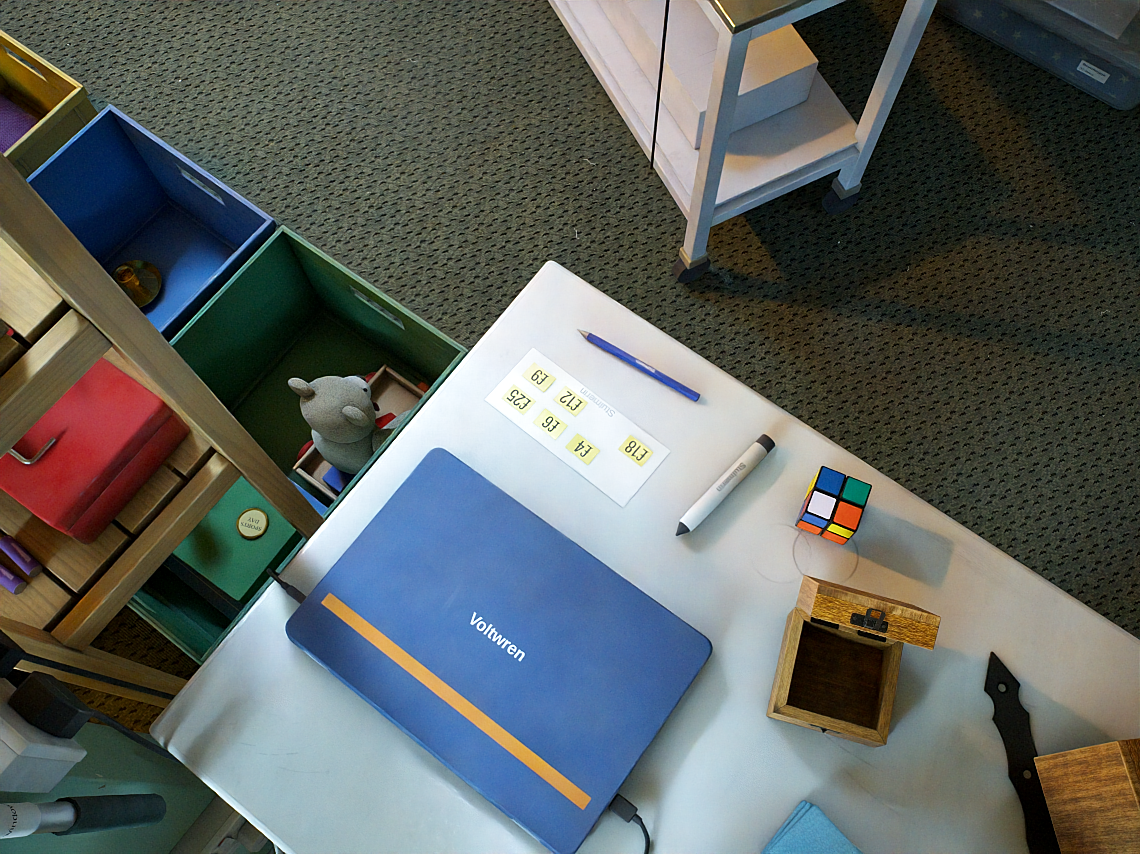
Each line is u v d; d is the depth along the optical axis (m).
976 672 0.930
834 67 2.094
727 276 1.920
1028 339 1.866
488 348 1.053
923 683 0.927
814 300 1.900
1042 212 1.963
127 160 1.833
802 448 1.010
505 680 0.910
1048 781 0.841
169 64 2.115
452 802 0.894
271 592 0.963
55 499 0.959
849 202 1.942
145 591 1.660
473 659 0.917
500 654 0.918
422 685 0.909
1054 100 2.058
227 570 1.584
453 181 2.003
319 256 1.628
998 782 0.895
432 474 0.981
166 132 2.053
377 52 2.120
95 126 1.728
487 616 0.931
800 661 0.929
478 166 2.016
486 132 2.045
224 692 0.930
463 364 1.047
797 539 0.976
